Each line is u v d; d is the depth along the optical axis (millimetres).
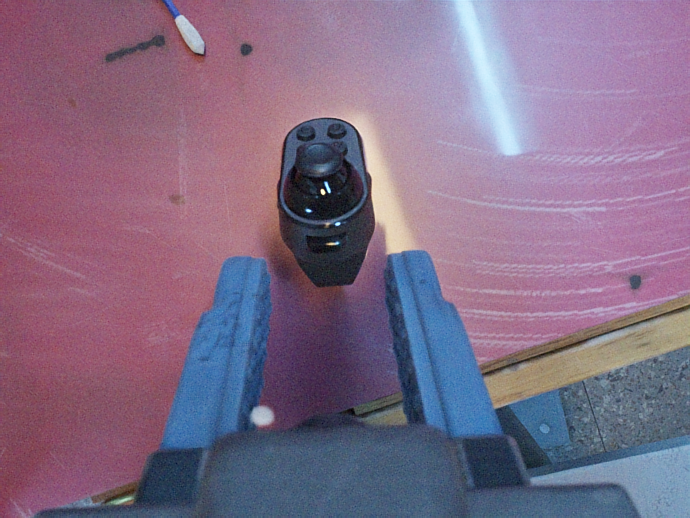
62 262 207
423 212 200
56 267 207
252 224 203
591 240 200
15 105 199
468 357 92
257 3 192
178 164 200
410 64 193
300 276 205
